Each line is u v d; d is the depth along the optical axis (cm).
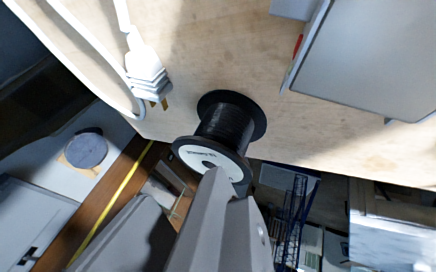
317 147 13.6
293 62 7.0
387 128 10.1
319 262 334.5
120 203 101.4
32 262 86.0
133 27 10.3
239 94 12.1
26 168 86.4
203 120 13.0
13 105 79.8
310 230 338.3
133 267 5.0
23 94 82.2
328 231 330.9
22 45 80.1
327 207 268.1
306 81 6.6
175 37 10.5
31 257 82.6
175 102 15.9
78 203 101.0
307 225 344.7
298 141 13.9
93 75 17.4
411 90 5.5
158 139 24.4
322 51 5.6
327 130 11.9
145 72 11.4
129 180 110.5
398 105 6.0
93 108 109.9
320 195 245.4
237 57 10.1
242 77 11.0
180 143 11.3
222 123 11.9
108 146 121.5
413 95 5.6
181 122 18.3
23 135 80.8
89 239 88.8
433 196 163.2
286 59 9.1
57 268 87.7
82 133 98.2
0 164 78.7
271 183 230.6
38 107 87.4
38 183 91.1
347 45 5.2
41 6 12.6
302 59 6.1
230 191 5.8
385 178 13.5
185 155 12.6
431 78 5.1
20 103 81.8
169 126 20.1
